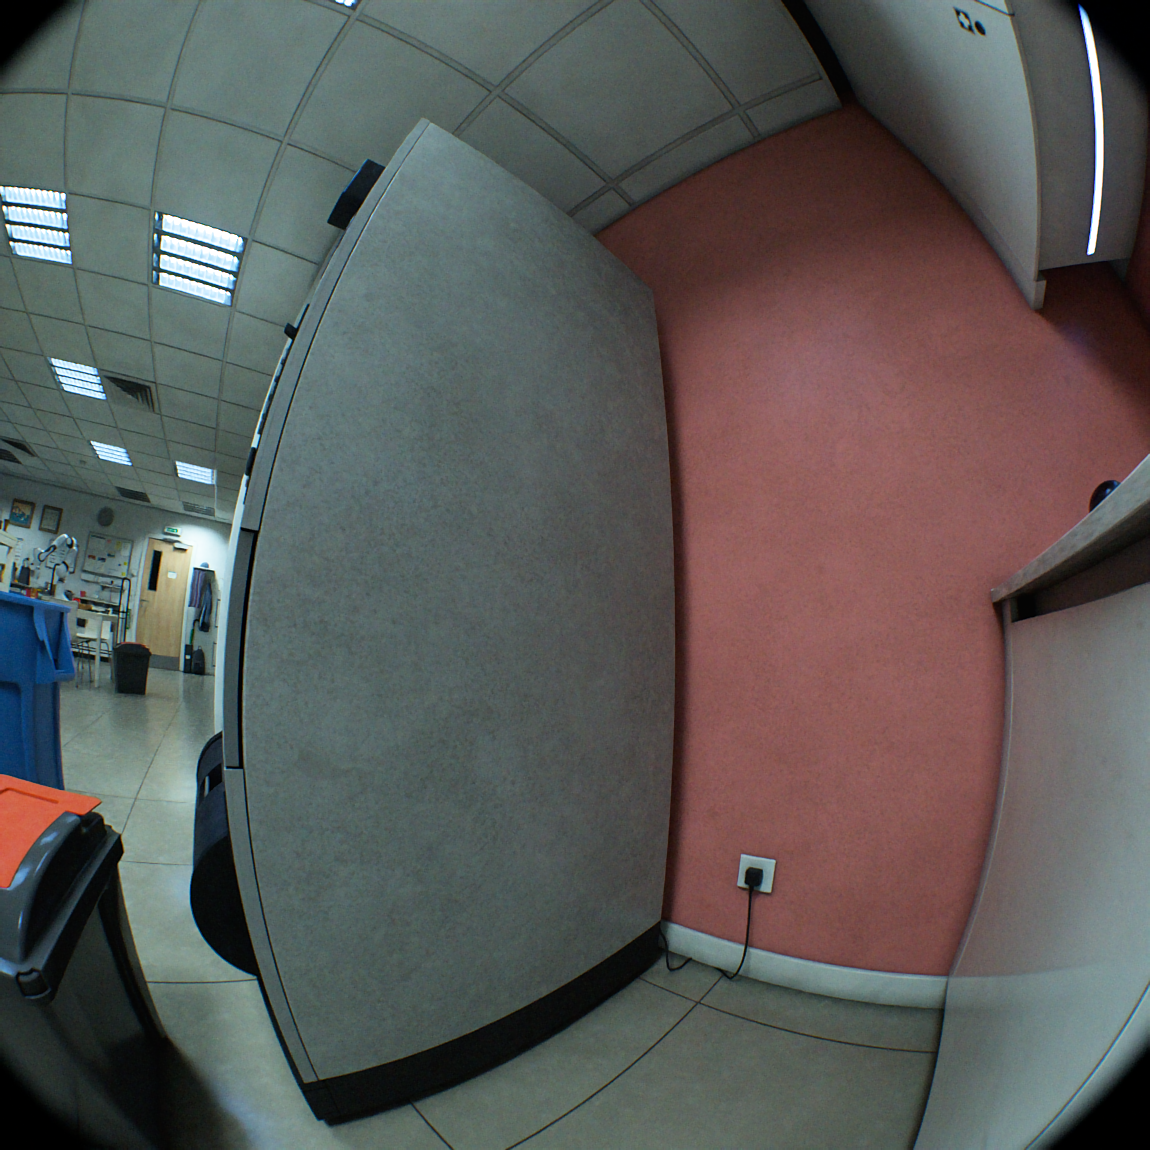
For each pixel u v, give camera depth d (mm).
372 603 457
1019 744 354
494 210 675
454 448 564
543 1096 338
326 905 338
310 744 378
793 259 872
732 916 729
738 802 804
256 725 340
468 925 457
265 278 1534
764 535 881
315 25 416
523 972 496
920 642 608
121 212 757
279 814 334
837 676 717
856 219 729
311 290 1250
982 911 313
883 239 680
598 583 745
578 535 723
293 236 1333
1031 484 466
